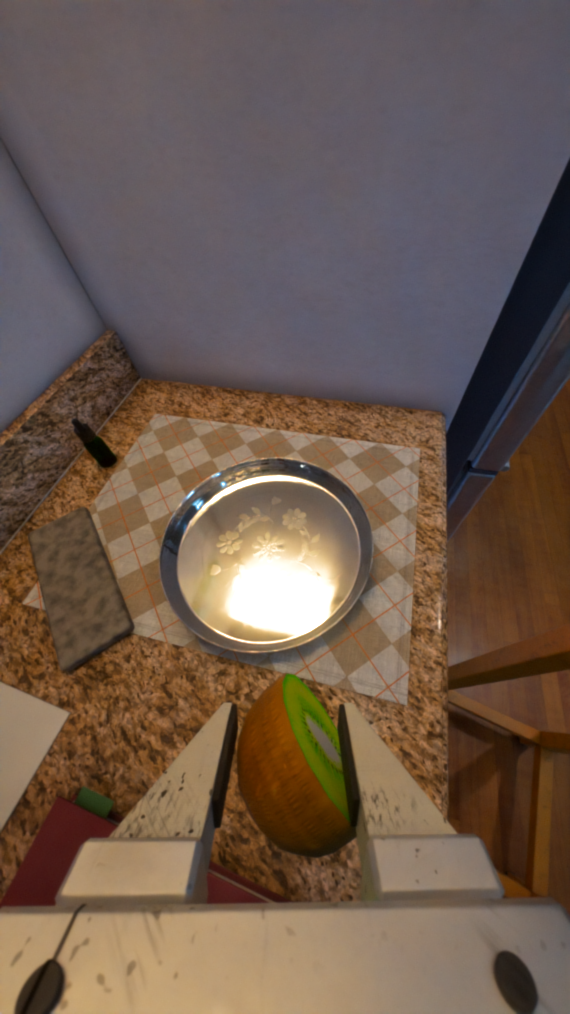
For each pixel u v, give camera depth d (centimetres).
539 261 40.6
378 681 34.6
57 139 38.4
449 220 36.4
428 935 5.7
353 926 5.8
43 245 46.6
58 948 5.4
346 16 27.2
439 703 33.4
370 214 37.5
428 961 5.4
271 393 62.5
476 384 56.1
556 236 38.4
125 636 38.7
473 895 7.2
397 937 5.7
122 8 29.5
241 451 54.3
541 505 150.6
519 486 157.1
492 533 144.0
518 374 53.8
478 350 47.3
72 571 42.3
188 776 9.6
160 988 5.1
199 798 9.1
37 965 5.3
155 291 51.3
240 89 31.9
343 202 37.2
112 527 47.2
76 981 5.1
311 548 43.6
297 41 28.8
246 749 11.0
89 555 43.5
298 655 36.4
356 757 10.3
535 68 27.2
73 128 37.2
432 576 40.9
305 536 44.7
